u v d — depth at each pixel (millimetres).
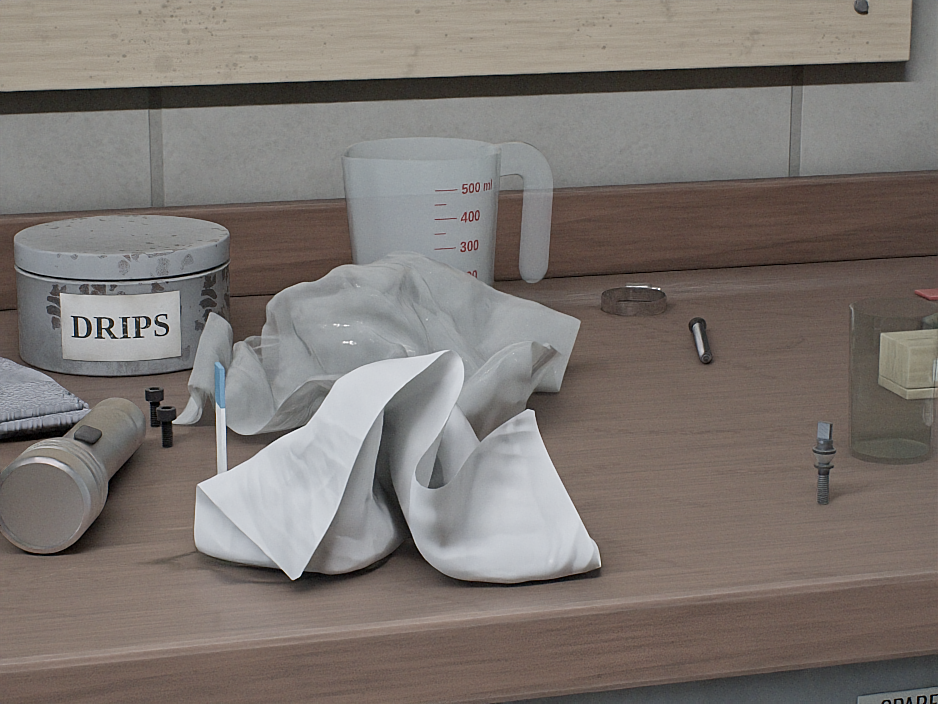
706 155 1621
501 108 1572
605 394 1287
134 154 1509
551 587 978
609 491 1110
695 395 1285
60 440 1037
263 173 1536
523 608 953
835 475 1137
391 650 937
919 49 1649
